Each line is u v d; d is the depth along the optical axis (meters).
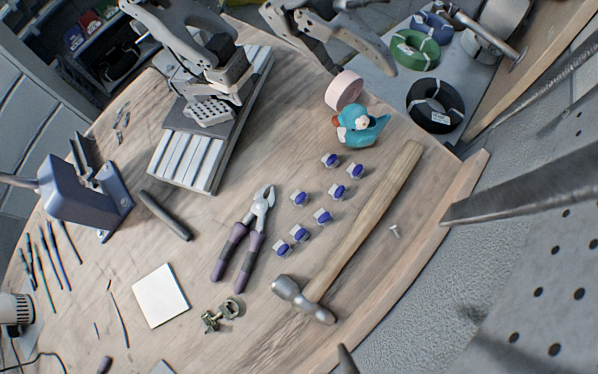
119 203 0.348
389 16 1.748
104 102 1.635
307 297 0.285
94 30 1.140
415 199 0.339
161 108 0.418
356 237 0.305
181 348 0.284
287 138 0.379
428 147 0.363
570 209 0.077
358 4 0.129
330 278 0.293
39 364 0.241
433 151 0.361
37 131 0.751
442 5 0.781
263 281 0.314
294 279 0.314
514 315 0.075
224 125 0.339
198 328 0.294
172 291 0.307
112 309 0.301
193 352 0.282
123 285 0.315
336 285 0.308
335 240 0.327
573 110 0.108
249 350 0.284
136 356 0.276
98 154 0.398
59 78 0.920
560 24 0.165
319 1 0.133
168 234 0.340
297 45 0.198
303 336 0.288
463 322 0.125
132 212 0.354
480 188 0.263
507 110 0.125
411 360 0.138
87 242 0.340
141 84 0.448
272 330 0.292
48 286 0.310
